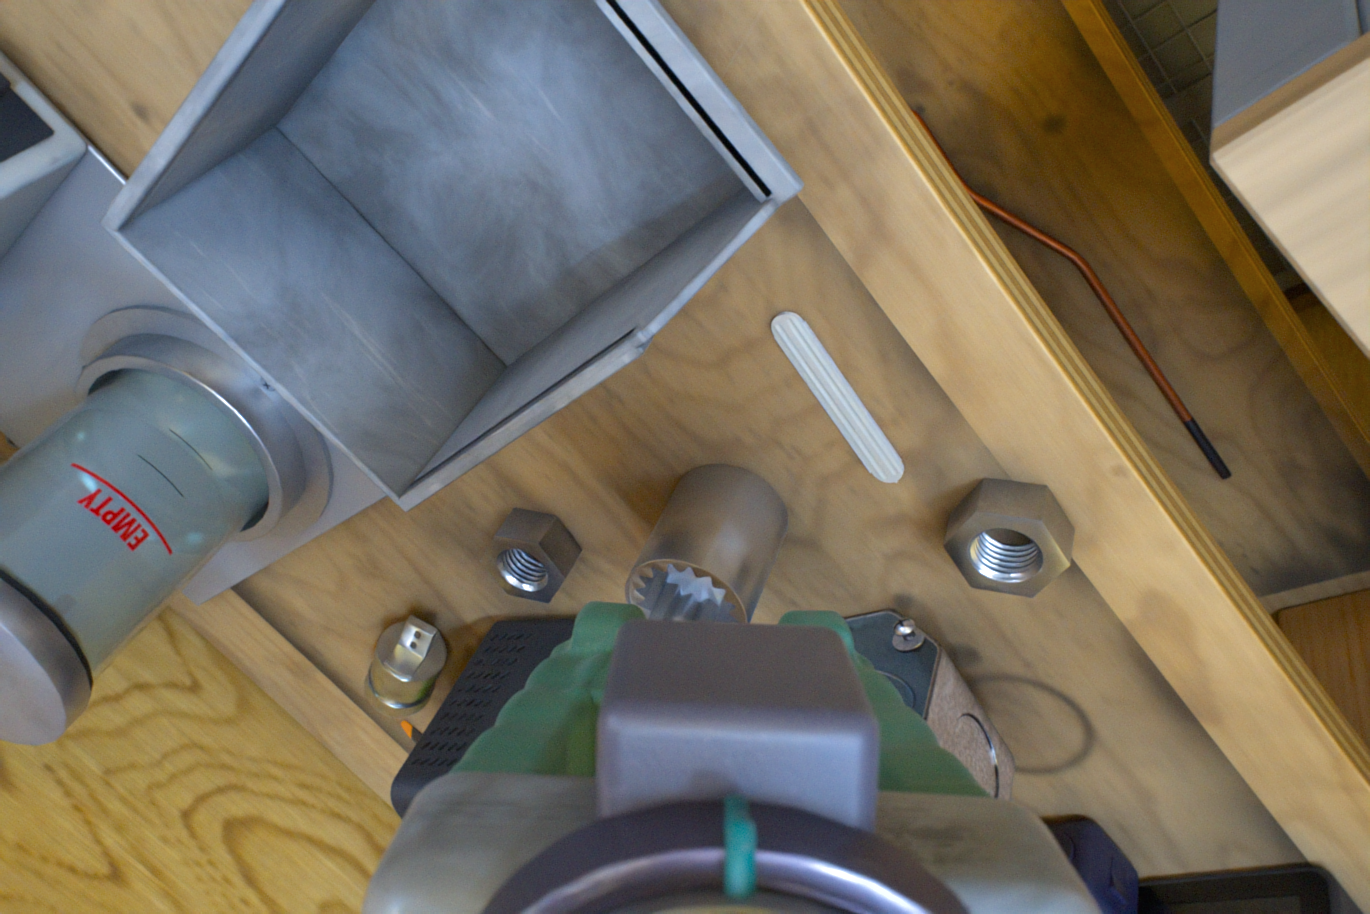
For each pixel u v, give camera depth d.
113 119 0.382
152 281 0.414
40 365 0.467
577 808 0.151
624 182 0.322
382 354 0.346
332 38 0.312
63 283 0.432
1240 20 0.309
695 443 0.376
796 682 0.138
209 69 0.261
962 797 0.158
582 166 0.324
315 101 0.344
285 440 0.428
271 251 0.334
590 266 0.343
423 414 0.347
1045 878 0.138
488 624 0.477
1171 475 0.699
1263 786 0.378
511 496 0.424
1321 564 0.701
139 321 0.425
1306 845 0.387
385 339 0.349
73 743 0.511
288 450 0.430
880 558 0.378
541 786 0.157
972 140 0.620
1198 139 0.886
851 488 0.364
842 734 0.129
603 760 0.131
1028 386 0.320
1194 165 0.593
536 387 0.305
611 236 0.334
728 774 0.130
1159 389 0.669
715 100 0.260
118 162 0.393
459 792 0.155
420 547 0.462
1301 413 0.648
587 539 0.424
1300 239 0.262
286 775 0.572
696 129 0.305
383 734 0.561
